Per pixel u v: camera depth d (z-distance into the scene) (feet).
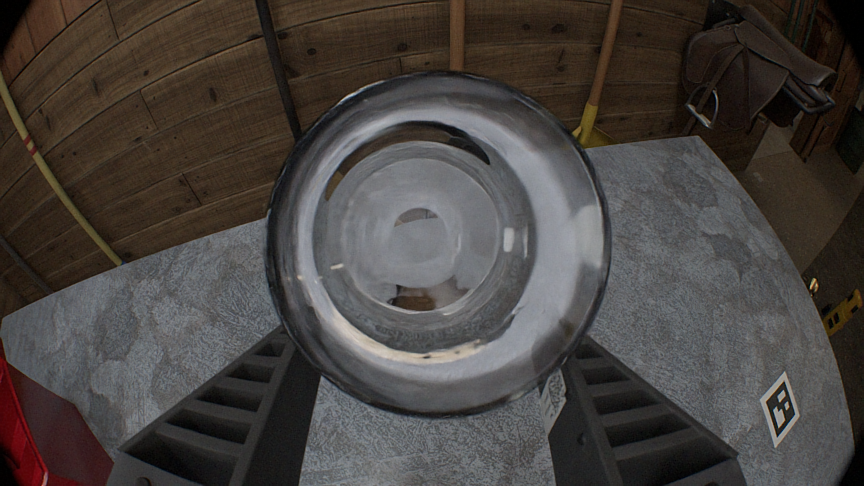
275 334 0.301
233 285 1.534
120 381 1.222
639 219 1.682
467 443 1.143
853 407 2.291
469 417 1.198
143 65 1.743
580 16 2.520
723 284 1.431
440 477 1.076
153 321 1.420
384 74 2.607
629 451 0.188
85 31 1.227
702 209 1.720
